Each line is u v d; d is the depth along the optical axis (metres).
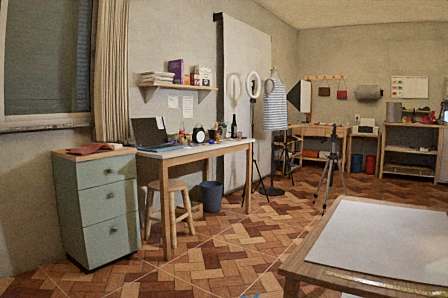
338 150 4.840
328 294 1.401
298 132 4.830
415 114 3.995
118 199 1.699
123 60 1.886
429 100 3.835
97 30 1.714
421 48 3.808
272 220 2.542
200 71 2.654
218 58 3.086
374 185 3.592
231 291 1.484
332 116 4.848
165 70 2.453
